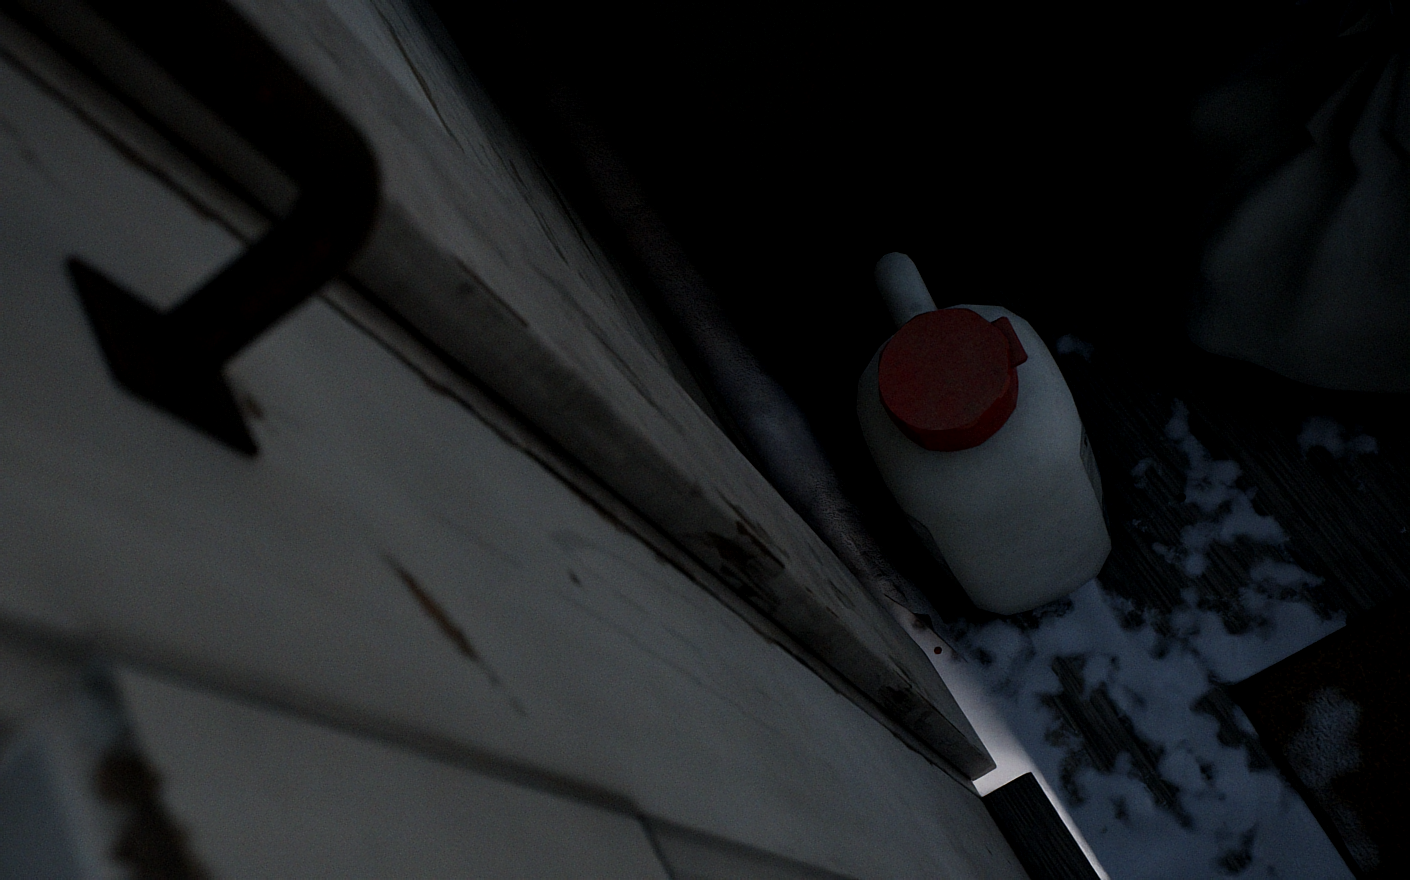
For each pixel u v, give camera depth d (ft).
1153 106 3.518
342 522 0.801
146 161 0.879
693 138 4.379
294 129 0.599
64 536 0.537
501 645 0.923
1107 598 3.614
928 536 3.117
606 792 0.936
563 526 1.278
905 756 2.632
